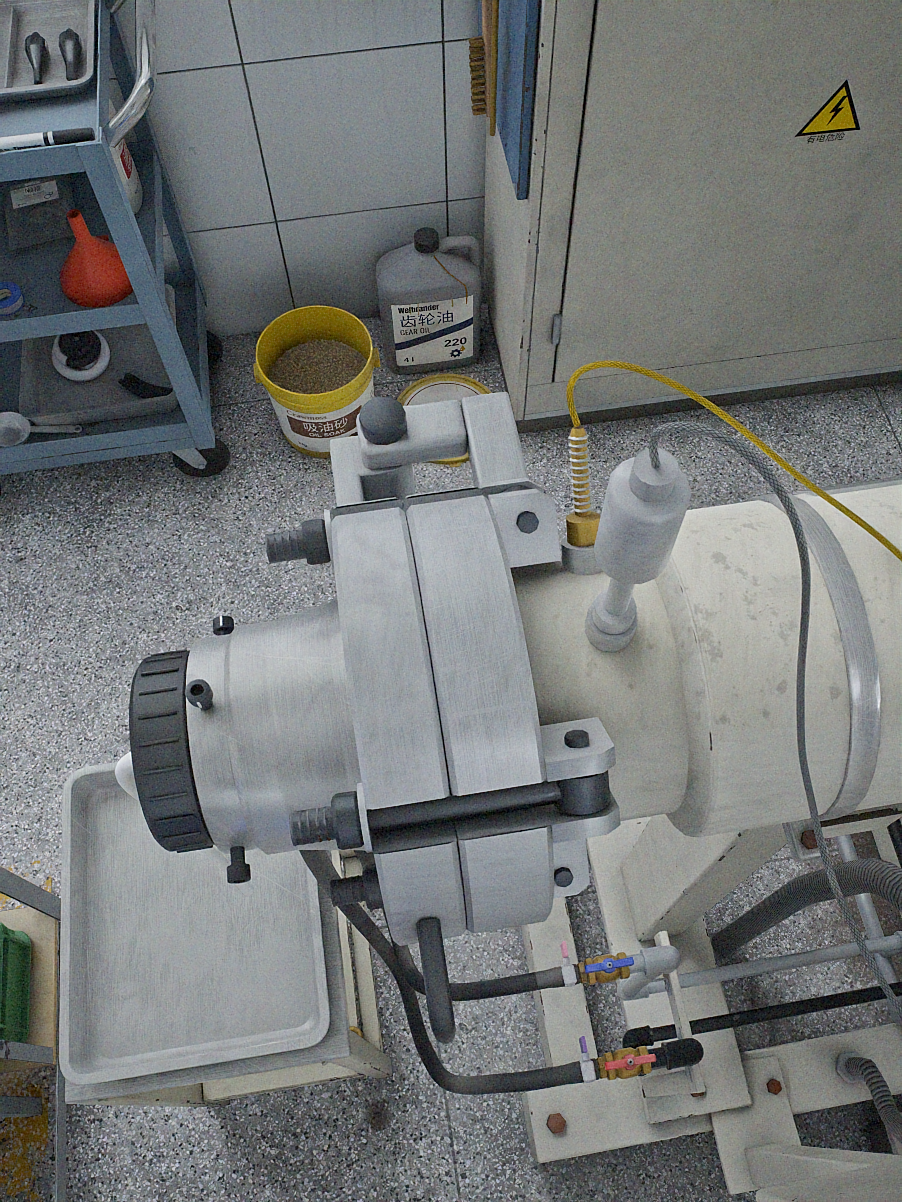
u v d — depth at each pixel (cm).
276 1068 87.1
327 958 91.1
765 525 54.3
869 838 151.8
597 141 127.6
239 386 192.1
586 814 47.7
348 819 46.4
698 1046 86.9
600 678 51.2
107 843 95.7
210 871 94.4
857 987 142.1
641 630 52.0
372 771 45.6
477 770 46.0
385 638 46.7
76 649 167.0
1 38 130.0
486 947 144.9
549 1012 129.7
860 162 137.5
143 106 116.1
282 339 177.9
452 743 45.9
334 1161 132.5
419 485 181.5
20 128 122.2
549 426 186.0
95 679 164.5
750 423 187.5
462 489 58.5
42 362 172.8
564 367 166.5
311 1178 131.6
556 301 152.8
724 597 51.0
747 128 129.5
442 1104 135.6
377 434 58.4
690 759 52.2
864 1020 140.1
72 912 89.7
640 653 51.5
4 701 162.8
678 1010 97.3
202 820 53.1
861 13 117.3
